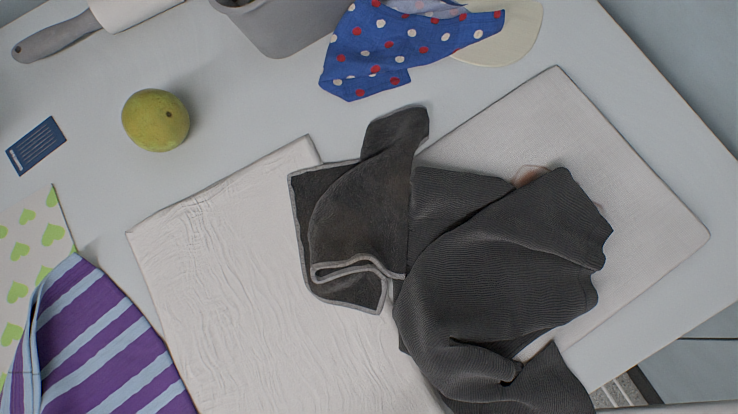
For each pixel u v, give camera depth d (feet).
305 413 1.515
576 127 1.643
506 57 1.768
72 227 1.800
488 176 1.572
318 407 1.515
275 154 1.754
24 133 1.935
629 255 1.506
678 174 1.594
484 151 1.655
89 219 1.800
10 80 2.013
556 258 1.440
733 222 1.534
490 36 1.798
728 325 2.293
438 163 1.659
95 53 1.997
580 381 1.466
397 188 1.542
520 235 1.437
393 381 1.501
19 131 1.940
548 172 1.621
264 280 1.642
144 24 2.006
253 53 1.906
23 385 1.577
